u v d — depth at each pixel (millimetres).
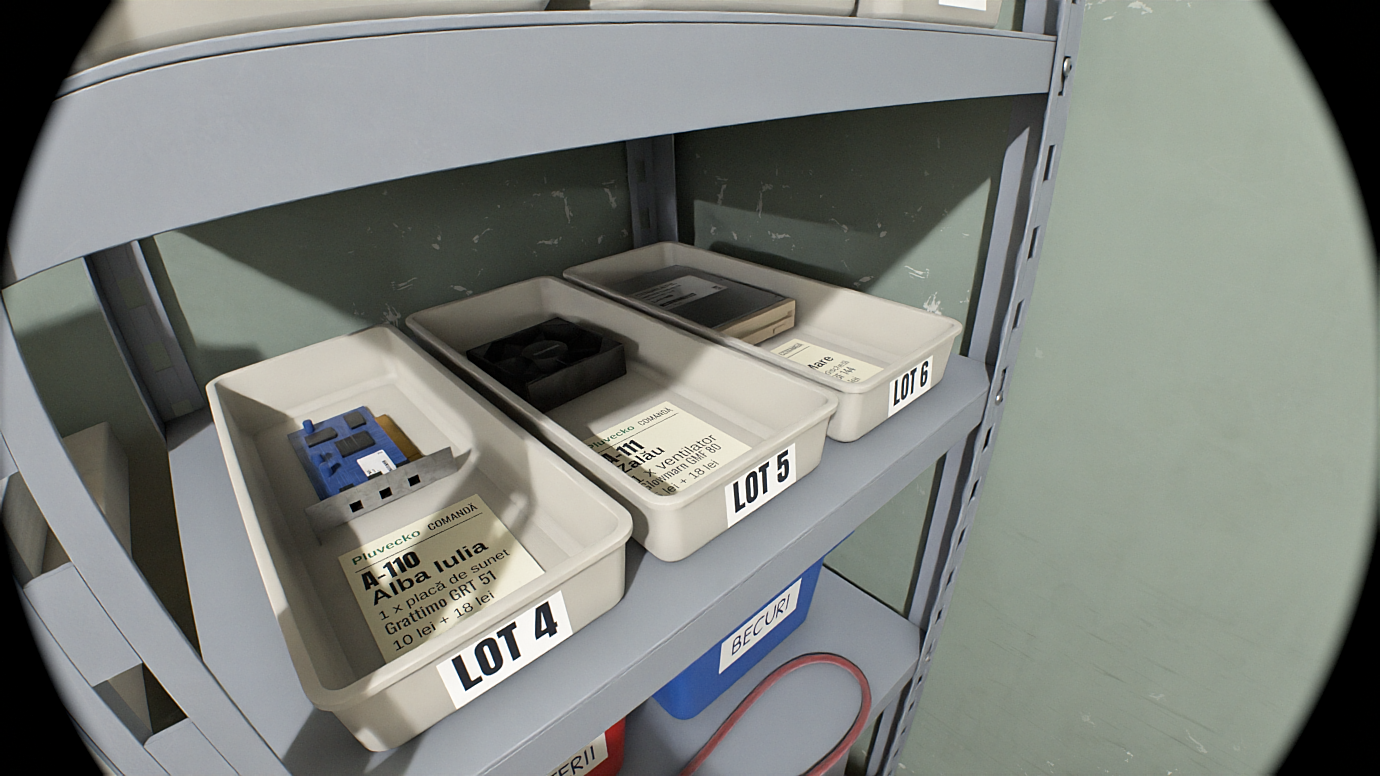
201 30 102
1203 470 375
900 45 211
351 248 476
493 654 212
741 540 291
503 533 295
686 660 262
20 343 333
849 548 674
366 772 195
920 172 455
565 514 283
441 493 326
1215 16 279
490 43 119
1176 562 408
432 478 332
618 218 643
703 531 278
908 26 210
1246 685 388
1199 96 304
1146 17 308
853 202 509
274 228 432
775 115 181
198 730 121
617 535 233
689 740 500
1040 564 498
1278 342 317
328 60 101
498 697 222
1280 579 352
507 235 566
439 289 540
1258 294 317
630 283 532
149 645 109
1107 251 377
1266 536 354
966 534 498
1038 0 323
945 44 230
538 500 304
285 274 449
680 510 258
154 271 386
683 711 501
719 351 373
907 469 358
